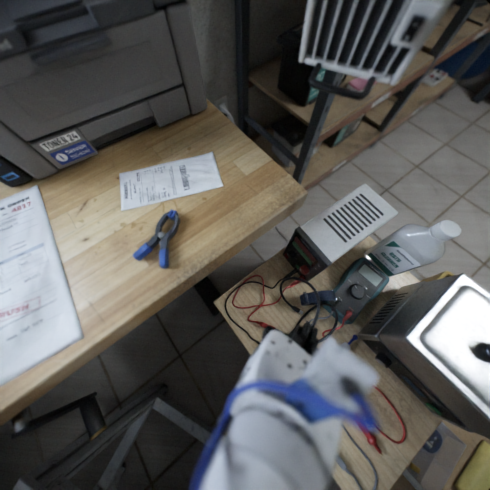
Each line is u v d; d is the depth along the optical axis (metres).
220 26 0.780
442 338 0.313
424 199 1.272
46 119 0.296
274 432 0.146
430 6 0.186
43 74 0.263
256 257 1.149
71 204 0.342
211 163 0.370
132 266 0.301
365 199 0.413
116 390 0.926
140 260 0.302
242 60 0.878
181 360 0.966
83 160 0.378
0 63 0.240
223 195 0.344
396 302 0.433
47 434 0.877
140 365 0.960
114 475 0.727
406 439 0.392
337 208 0.406
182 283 0.293
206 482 0.131
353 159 1.400
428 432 0.396
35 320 0.275
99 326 0.271
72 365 0.267
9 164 0.326
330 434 0.179
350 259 0.523
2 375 0.253
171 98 0.361
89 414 0.377
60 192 0.352
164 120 0.384
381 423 0.401
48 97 0.280
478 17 1.093
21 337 0.268
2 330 0.271
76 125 0.324
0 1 0.272
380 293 0.490
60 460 0.418
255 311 0.475
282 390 0.127
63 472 0.399
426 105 1.580
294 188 0.347
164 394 0.917
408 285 0.460
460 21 0.865
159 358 0.970
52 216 0.334
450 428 0.569
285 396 0.184
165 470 0.828
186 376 0.941
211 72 0.879
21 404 0.259
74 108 0.302
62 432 0.878
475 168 1.352
